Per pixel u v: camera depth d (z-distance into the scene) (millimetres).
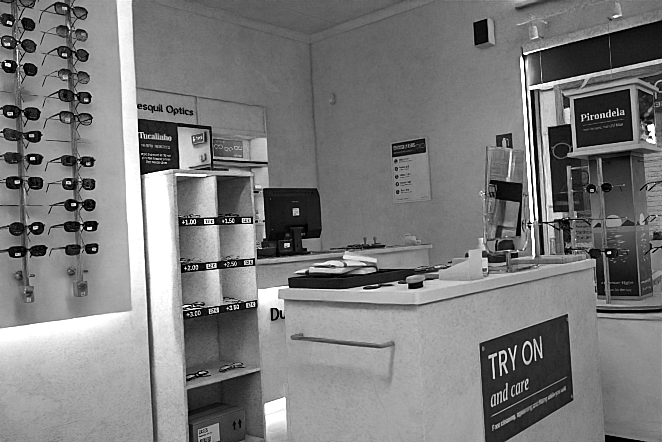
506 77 5439
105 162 2609
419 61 6039
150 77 5478
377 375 1606
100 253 2570
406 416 1548
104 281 2576
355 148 6598
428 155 5986
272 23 6483
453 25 5780
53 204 2363
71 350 2549
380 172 6382
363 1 6009
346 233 6706
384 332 1588
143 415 2769
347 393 1676
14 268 2319
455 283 1689
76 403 2551
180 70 5713
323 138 6903
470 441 1667
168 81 5612
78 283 2341
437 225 5939
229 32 6164
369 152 6473
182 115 5414
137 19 5416
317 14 6293
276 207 3914
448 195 5852
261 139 6140
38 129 2413
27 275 2211
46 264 2406
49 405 2472
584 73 4995
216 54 6029
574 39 5004
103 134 2610
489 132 5558
